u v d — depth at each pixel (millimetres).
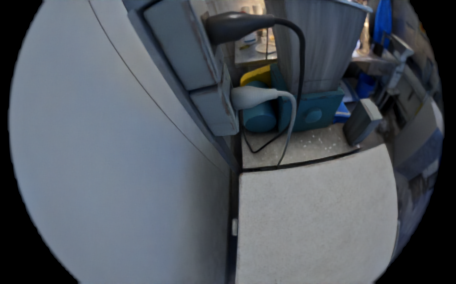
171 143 435
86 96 159
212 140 260
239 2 869
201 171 627
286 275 151
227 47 1252
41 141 54
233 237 867
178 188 424
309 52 263
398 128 749
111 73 219
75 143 129
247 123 519
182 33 108
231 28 120
